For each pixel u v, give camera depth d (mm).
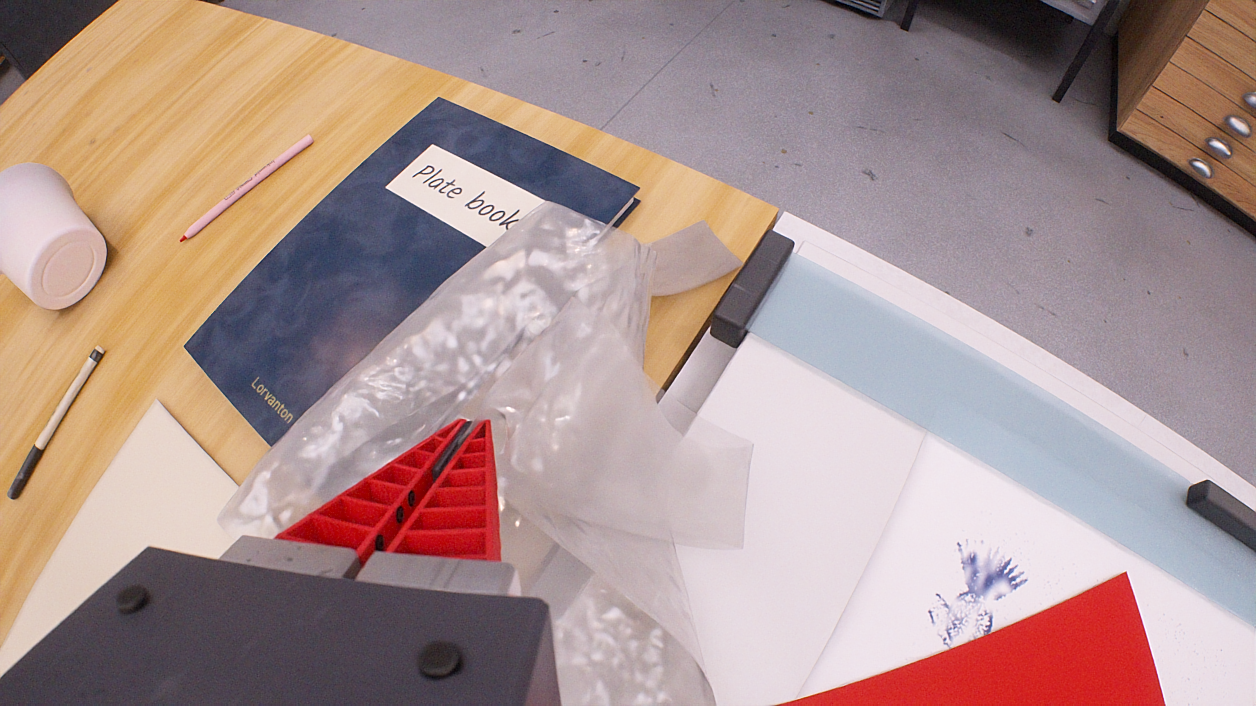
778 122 1470
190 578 82
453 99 479
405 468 146
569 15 1744
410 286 372
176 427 347
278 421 333
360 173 423
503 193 403
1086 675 218
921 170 1382
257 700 60
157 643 66
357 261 384
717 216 405
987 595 245
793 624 248
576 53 1642
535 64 1628
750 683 238
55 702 52
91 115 550
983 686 224
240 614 75
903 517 266
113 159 498
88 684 56
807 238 393
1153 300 1184
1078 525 254
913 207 1328
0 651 271
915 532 262
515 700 65
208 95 527
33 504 326
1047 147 1423
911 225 1303
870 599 250
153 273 417
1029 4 1788
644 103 1520
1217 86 1039
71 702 53
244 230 428
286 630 73
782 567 260
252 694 61
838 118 1473
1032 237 1279
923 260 1258
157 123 517
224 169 466
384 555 103
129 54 609
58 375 377
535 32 1708
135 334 390
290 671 66
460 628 77
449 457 157
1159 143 1279
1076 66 1383
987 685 224
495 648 73
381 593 83
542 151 420
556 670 88
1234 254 1241
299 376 346
